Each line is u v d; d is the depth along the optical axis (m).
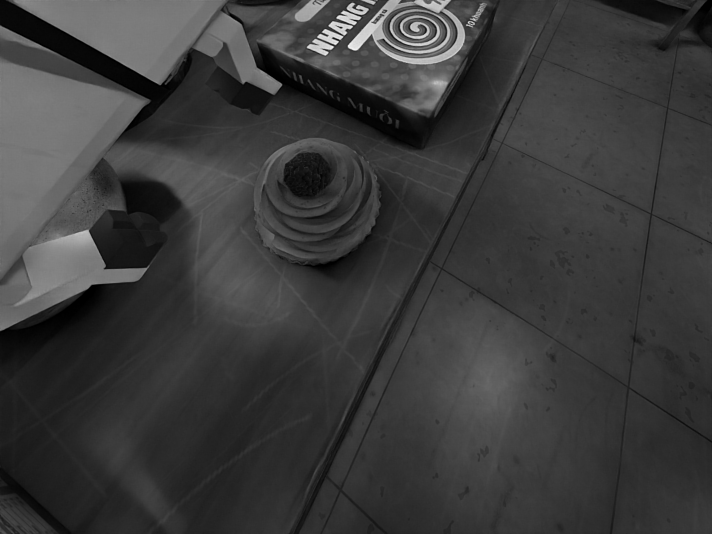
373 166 0.257
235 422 0.175
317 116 0.282
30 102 0.089
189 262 0.216
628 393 0.924
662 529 0.794
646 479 0.838
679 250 1.135
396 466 0.836
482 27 0.290
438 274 1.075
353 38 0.279
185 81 0.301
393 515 0.794
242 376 0.185
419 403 0.899
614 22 1.791
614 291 1.059
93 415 0.176
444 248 1.120
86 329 0.196
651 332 1.002
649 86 1.541
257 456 0.168
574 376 0.940
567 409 0.902
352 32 0.283
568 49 1.668
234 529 0.156
